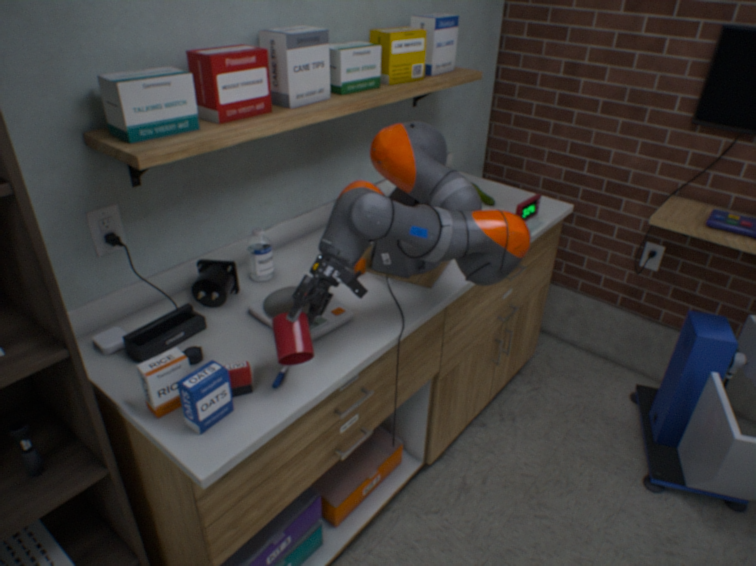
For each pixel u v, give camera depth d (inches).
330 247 47.86
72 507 58.52
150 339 54.25
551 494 83.08
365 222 46.57
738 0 77.07
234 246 67.25
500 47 101.47
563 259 110.10
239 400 48.59
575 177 101.97
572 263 109.17
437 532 76.99
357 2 70.30
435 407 76.25
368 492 75.79
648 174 93.61
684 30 82.45
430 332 66.38
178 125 49.77
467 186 58.45
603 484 85.00
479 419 95.90
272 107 59.48
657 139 90.60
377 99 65.48
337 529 71.77
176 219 60.40
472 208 58.00
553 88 98.20
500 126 107.61
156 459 46.69
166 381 45.48
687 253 94.55
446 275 68.59
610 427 95.37
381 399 62.36
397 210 47.68
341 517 71.87
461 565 72.97
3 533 41.85
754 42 76.32
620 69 90.07
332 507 70.21
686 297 97.54
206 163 60.93
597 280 107.17
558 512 80.44
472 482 84.46
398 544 75.23
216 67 50.85
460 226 52.00
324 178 76.89
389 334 57.68
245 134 52.19
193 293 59.58
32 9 43.43
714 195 88.45
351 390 56.40
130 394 48.75
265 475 49.62
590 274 107.62
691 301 97.26
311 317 49.82
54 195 49.55
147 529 58.98
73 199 50.99
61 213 50.58
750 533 78.59
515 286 84.49
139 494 55.23
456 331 72.52
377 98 65.42
